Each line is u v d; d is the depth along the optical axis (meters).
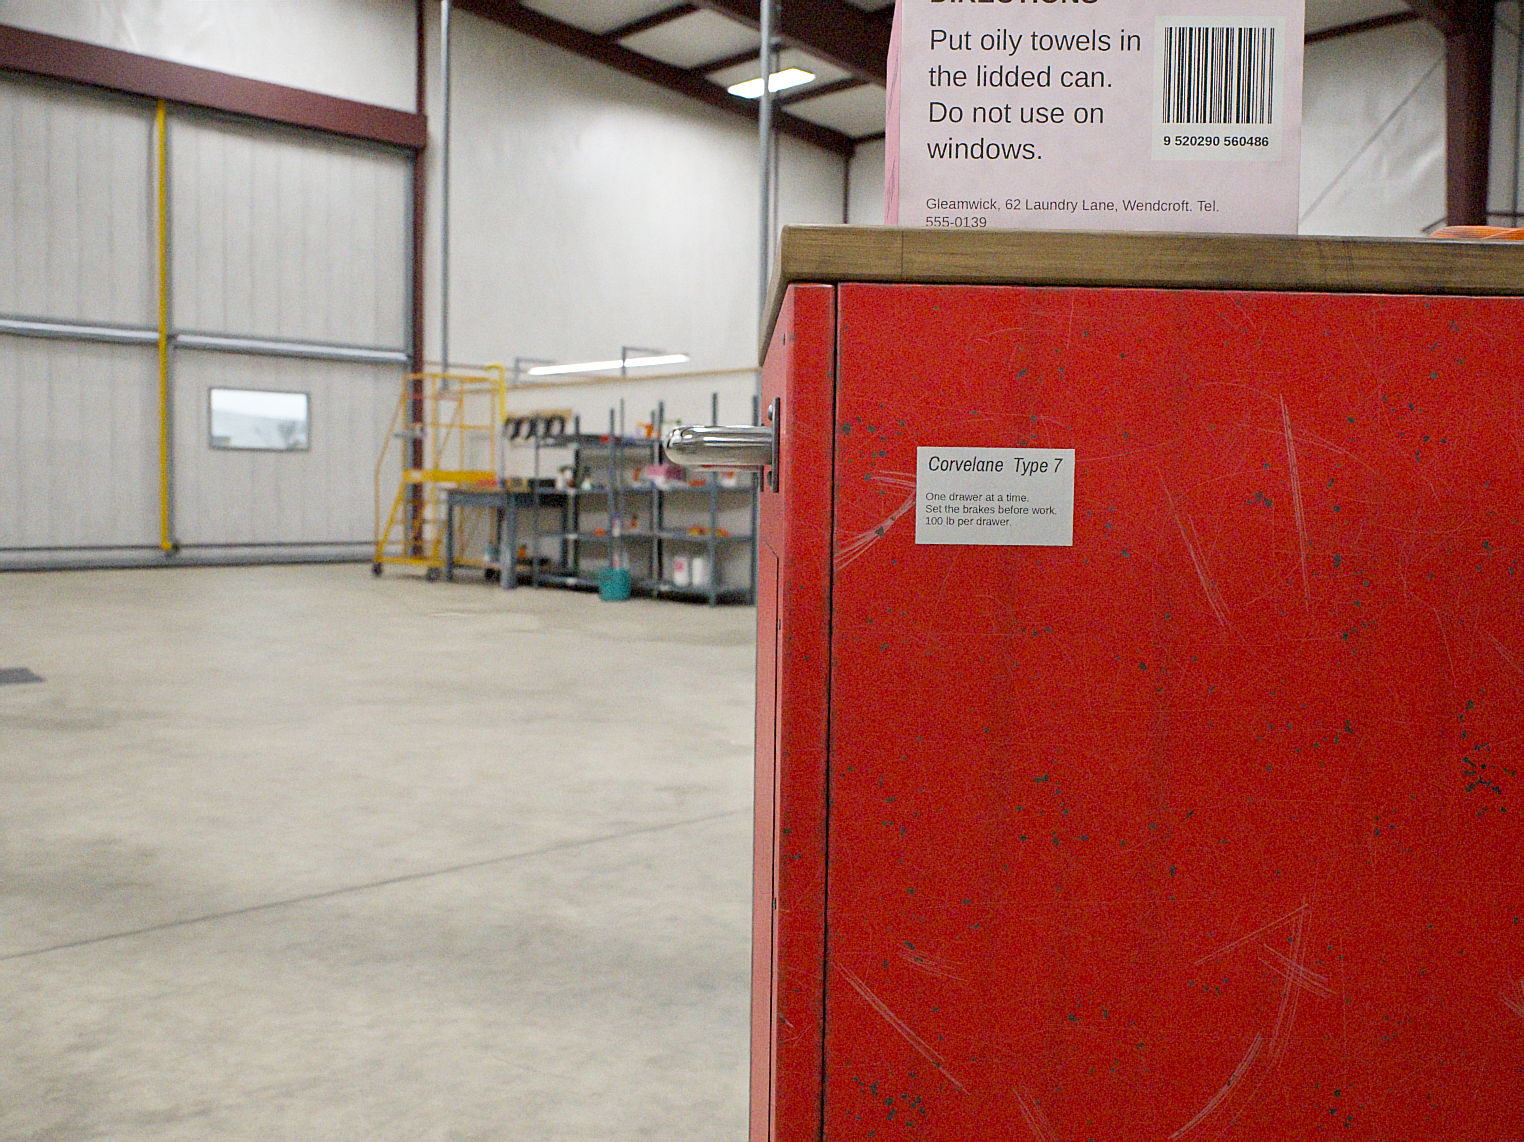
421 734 5.260
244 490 15.711
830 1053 0.810
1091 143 0.836
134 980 2.616
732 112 20.358
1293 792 0.810
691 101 19.958
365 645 8.137
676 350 20.001
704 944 2.882
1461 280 0.795
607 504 12.737
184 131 15.049
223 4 15.266
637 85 19.282
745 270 20.861
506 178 17.912
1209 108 0.832
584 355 18.901
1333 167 16.554
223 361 15.473
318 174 16.127
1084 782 0.806
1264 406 0.797
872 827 0.804
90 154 14.400
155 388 14.978
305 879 3.307
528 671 7.102
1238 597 0.803
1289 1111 0.820
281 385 15.944
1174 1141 0.819
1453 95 14.650
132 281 14.756
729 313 20.675
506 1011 2.495
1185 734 0.806
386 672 6.981
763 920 1.029
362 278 16.573
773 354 1.008
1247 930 0.814
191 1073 2.208
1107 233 0.787
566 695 6.303
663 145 19.661
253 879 3.300
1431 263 0.793
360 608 10.555
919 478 0.793
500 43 17.742
